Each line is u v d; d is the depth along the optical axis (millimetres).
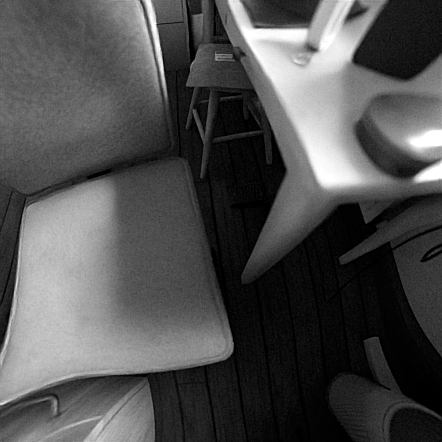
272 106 318
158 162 523
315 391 699
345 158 168
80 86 295
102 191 480
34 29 238
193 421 663
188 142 1111
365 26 264
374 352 710
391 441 616
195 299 403
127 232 442
